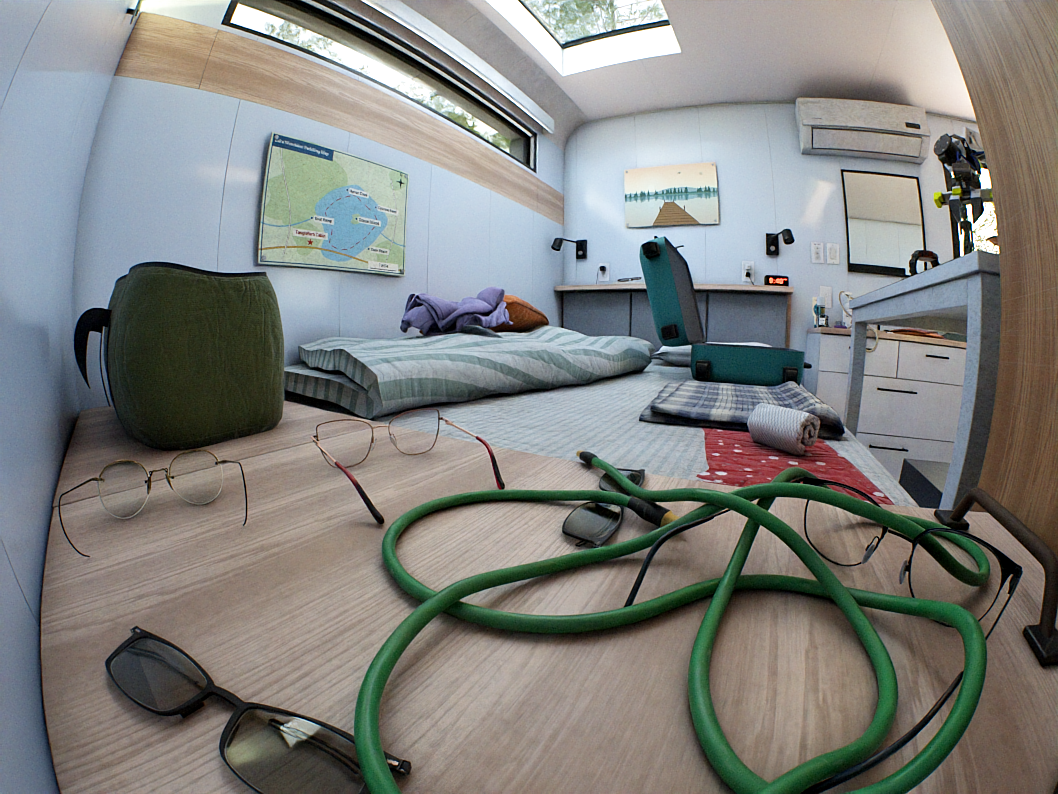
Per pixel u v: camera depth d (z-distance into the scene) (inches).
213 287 14.36
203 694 3.20
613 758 3.48
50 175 5.91
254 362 16.52
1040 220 5.09
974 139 16.09
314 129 37.06
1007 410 8.00
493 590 7.06
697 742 3.56
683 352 66.02
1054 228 4.47
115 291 14.02
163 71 18.94
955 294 15.19
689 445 19.51
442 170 57.49
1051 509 4.88
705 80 63.29
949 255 52.32
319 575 6.94
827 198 64.73
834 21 34.87
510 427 23.15
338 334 45.90
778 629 5.43
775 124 66.59
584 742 3.76
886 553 6.98
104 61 8.38
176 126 22.80
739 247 76.51
